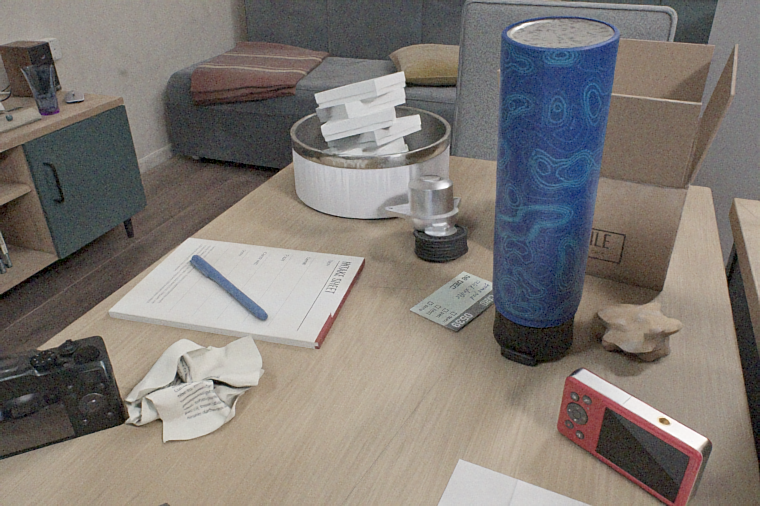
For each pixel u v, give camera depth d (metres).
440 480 0.414
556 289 0.466
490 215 0.758
